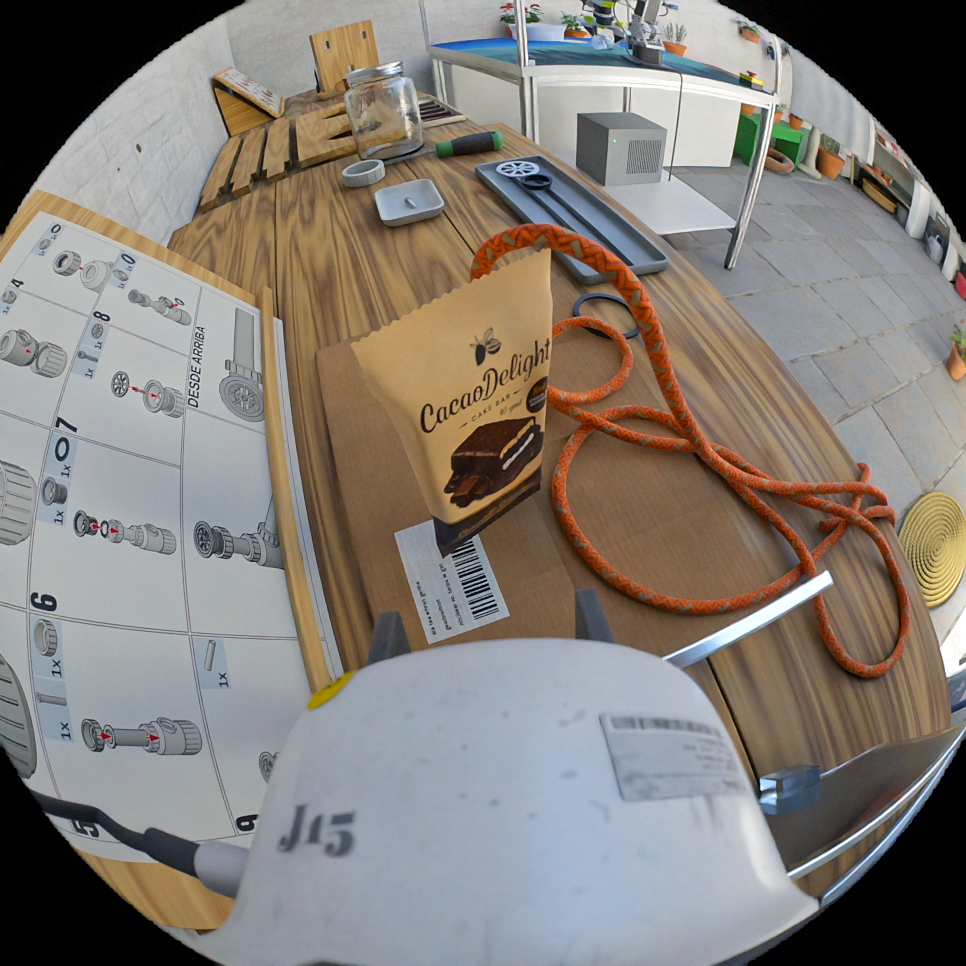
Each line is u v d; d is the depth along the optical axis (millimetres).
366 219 497
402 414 155
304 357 384
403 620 266
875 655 222
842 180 2516
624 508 289
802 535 271
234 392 309
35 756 82
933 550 1021
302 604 255
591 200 474
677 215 1537
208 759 159
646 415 314
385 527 296
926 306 1643
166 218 571
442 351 147
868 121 1037
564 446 306
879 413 1304
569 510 284
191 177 703
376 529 295
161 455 228
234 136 1059
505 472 226
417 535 291
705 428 317
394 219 462
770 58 1542
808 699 220
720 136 2066
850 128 1317
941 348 1476
